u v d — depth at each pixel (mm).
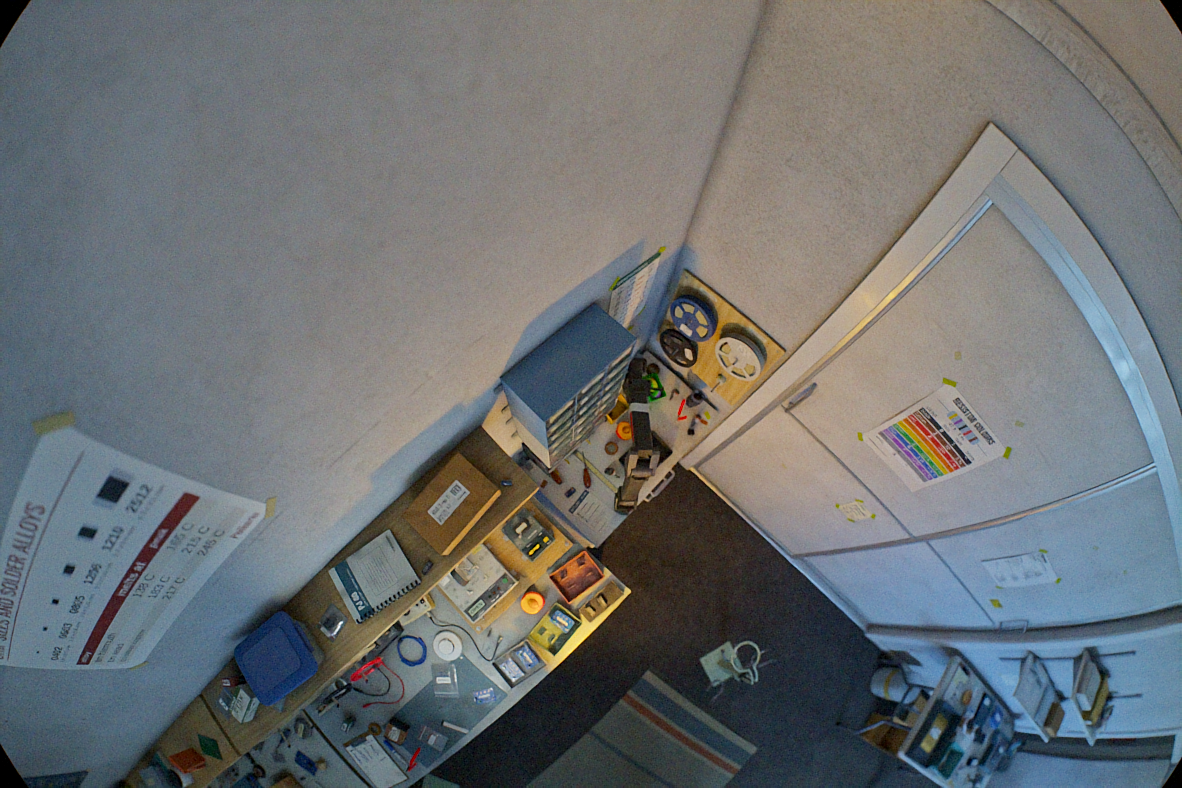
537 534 1221
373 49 220
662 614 1953
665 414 1620
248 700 550
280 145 222
